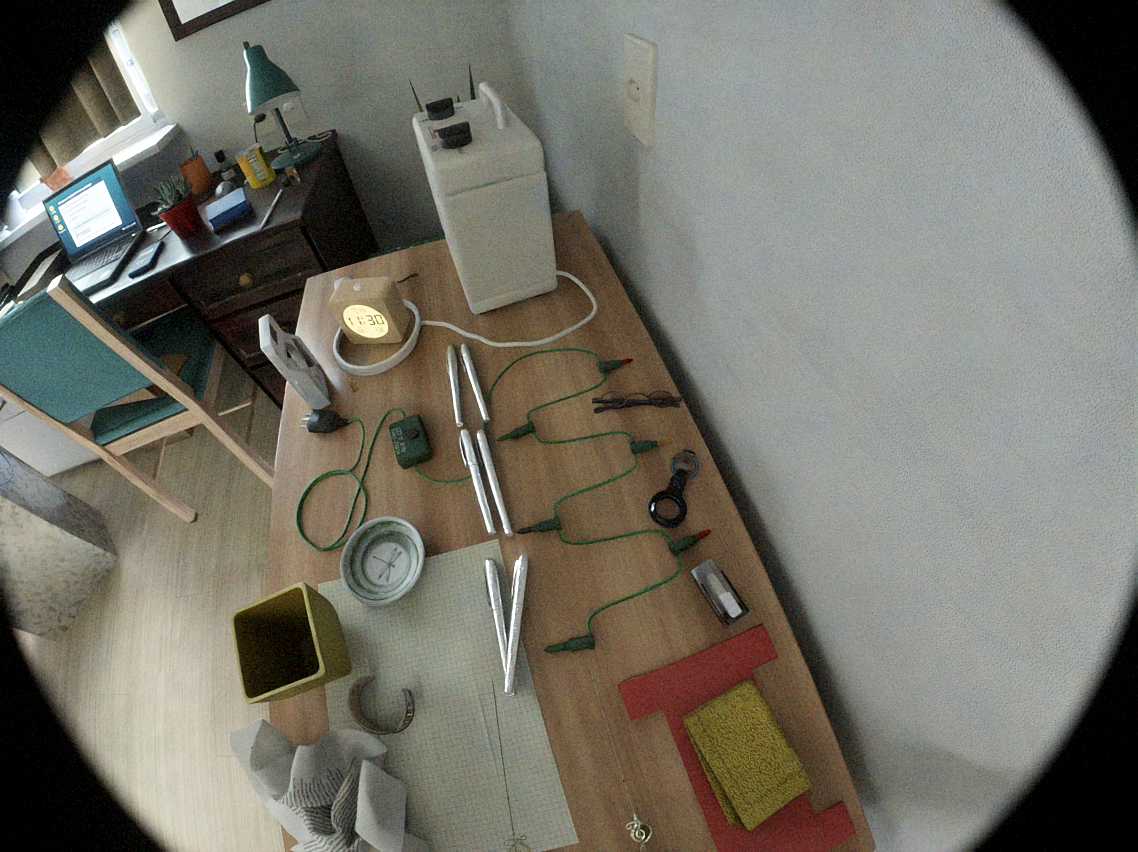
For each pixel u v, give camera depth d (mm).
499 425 535
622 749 333
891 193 200
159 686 928
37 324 563
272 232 846
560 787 317
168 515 1260
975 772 184
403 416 538
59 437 1185
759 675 359
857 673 322
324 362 618
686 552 433
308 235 911
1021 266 140
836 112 215
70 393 731
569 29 616
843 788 289
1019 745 154
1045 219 122
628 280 725
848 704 339
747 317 396
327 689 367
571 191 945
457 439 527
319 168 994
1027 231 132
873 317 243
